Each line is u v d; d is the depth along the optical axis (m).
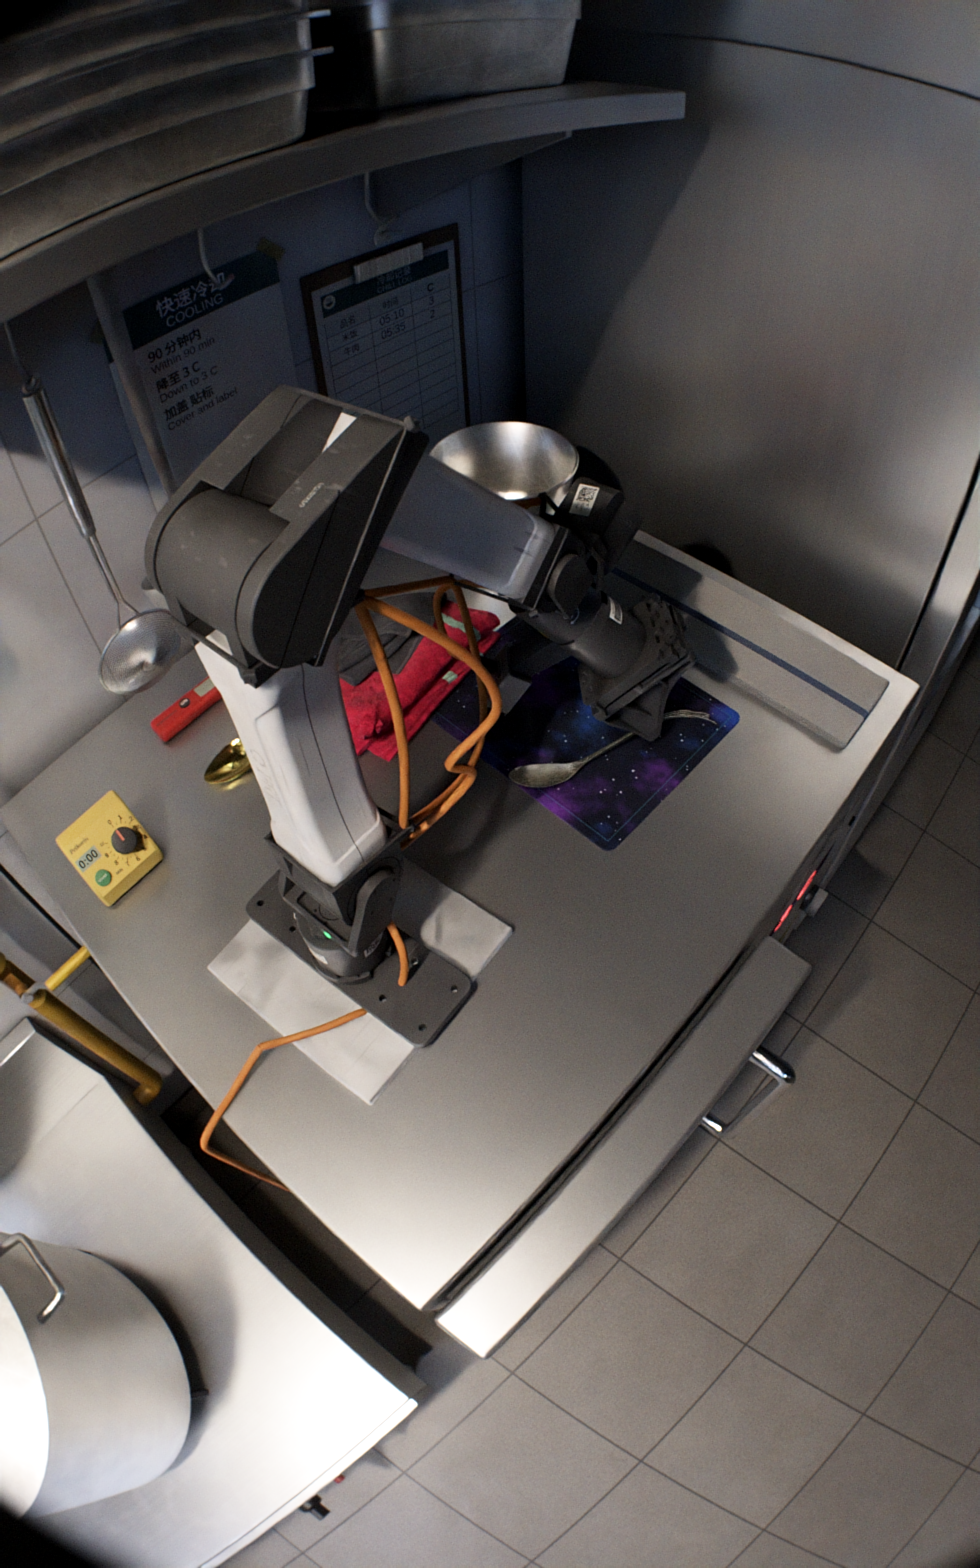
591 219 0.787
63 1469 0.454
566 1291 1.262
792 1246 1.295
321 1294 1.050
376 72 0.410
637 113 0.518
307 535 0.324
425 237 0.792
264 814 0.742
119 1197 0.985
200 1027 0.617
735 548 1.001
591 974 0.652
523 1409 1.119
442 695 0.812
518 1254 0.522
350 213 0.700
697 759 0.775
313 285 0.726
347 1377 0.854
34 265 0.282
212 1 0.248
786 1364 1.151
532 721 0.803
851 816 0.943
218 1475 0.734
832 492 0.844
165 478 0.639
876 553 0.856
